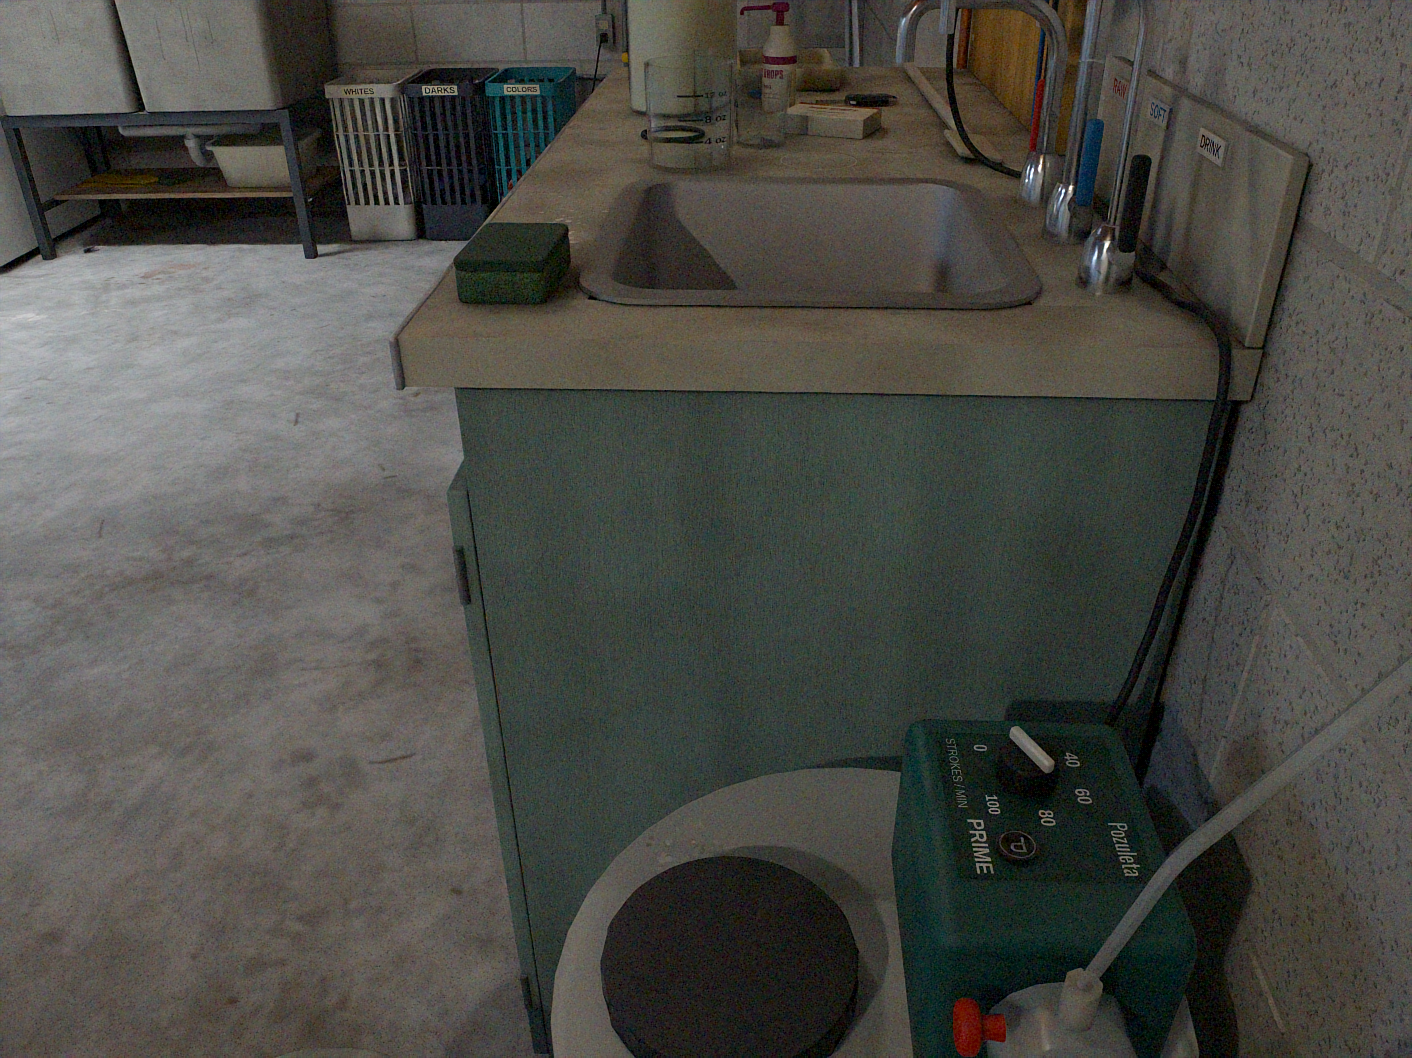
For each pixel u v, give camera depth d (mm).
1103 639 817
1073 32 1081
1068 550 779
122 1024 1252
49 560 2120
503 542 803
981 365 700
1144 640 751
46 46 3425
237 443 2550
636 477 769
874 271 1072
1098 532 770
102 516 2265
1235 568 729
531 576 818
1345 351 592
